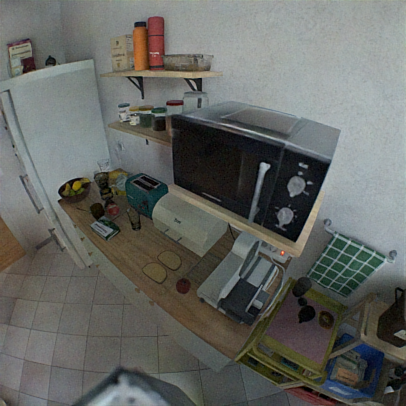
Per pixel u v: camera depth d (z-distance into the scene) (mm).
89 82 1187
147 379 187
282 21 511
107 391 149
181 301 822
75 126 1258
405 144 467
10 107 840
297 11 463
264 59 627
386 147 516
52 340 1269
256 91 714
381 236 654
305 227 584
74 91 1134
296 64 573
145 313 1400
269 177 470
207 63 685
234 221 612
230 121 529
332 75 521
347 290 794
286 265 972
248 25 583
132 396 158
